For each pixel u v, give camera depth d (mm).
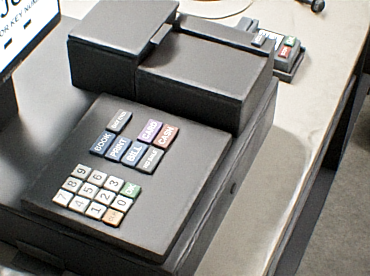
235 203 1085
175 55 1056
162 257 869
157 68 1035
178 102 1034
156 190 936
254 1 1456
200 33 1081
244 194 1098
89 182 940
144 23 1057
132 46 1018
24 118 1060
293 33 1383
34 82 1117
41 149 1016
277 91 1151
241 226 1055
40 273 988
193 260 952
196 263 976
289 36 1297
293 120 1212
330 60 1327
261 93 1084
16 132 1039
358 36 1381
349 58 1332
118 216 897
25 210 938
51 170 958
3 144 1022
